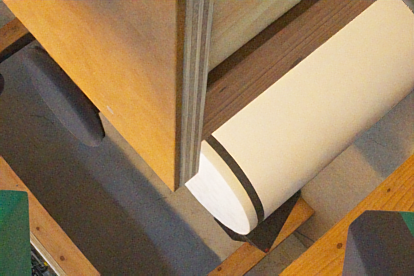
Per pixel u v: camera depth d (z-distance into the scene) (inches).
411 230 3.91
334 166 116.39
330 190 123.27
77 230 150.07
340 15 25.46
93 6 19.80
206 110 23.20
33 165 153.96
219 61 22.11
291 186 74.39
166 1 15.82
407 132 93.53
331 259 65.46
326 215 131.31
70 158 154.72
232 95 23.86
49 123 156.94
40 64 120.12
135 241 149.82
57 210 151.20
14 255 3.96
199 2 16.20
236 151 71.07
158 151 23.82
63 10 22.22
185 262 148.86
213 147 70.96
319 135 73.72
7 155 154.43
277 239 132.31
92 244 149.30
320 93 73.45
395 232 3.88
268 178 72.15
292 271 65.02
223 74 22.24
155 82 19.76
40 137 155.91
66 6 21.72
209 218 151.83
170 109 20.20
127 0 17.57
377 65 75.27
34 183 152.78
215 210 77.51
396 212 4.14
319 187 126.03
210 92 22.26
